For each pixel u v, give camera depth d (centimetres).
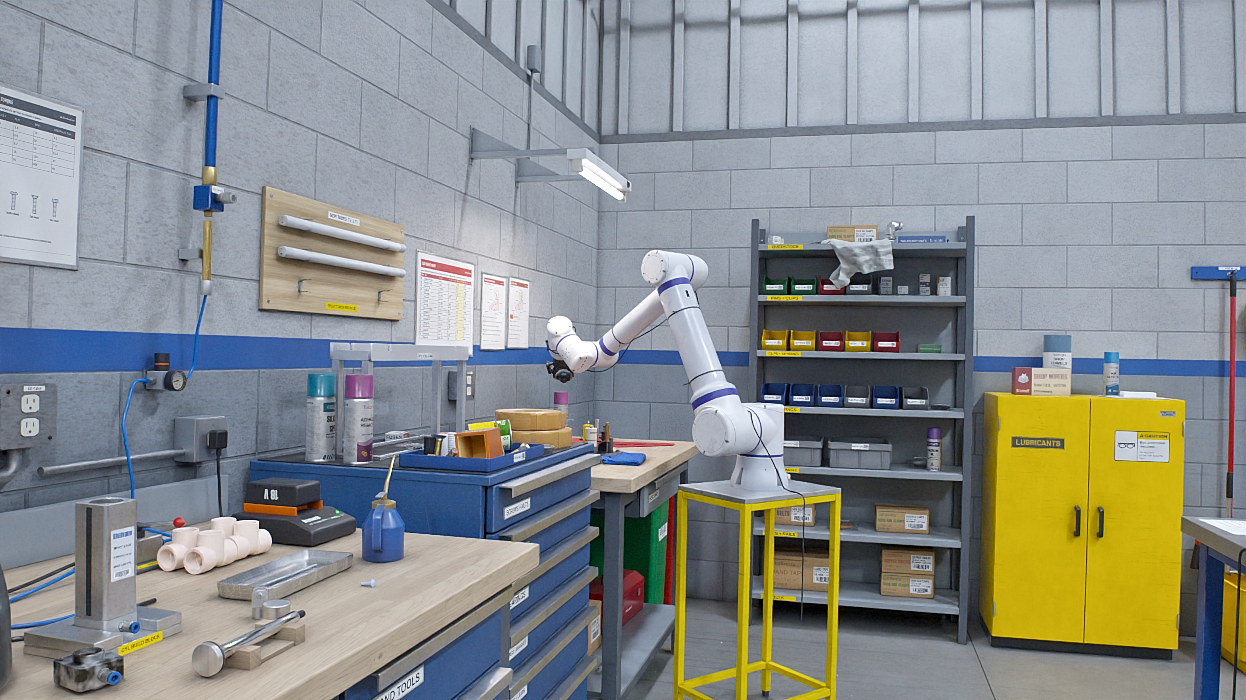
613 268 467.2
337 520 168.9
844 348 433.2
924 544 388.7
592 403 465.4
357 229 241.2
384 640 112.4
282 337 211.8
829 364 434.9
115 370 162.5
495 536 185.2
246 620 115.7
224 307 191.6
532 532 197.1
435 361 253.9
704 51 459.4
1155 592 359.5
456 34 300.6
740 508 273.9
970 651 374.0
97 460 155.6
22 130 141.6
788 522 419.2
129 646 101.6
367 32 245.7
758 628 404.3
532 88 367.6
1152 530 360.3
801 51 446.3
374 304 250.6
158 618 106.9
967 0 425.6
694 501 454.0
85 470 156.0
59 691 89.0
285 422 213.4
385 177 257.3
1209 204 393.8
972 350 384.5
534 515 208.1
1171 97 398.9
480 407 326.2
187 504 175.3
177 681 93.4
